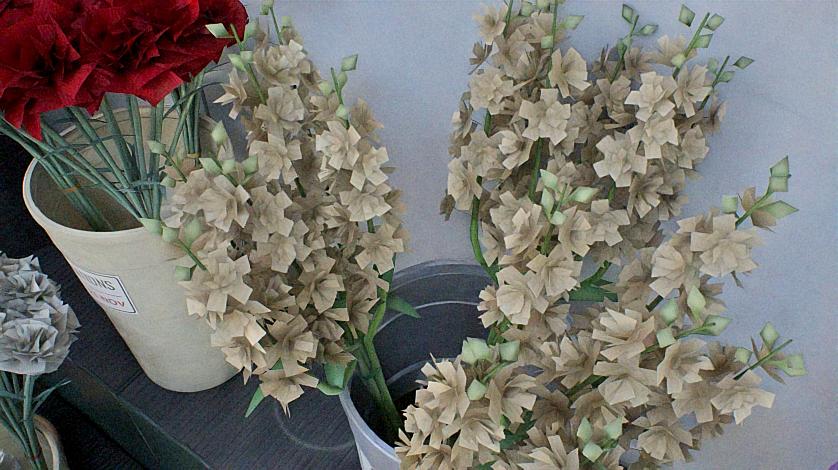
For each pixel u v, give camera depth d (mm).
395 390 667
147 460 1017
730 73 414
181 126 535
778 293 515
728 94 443
